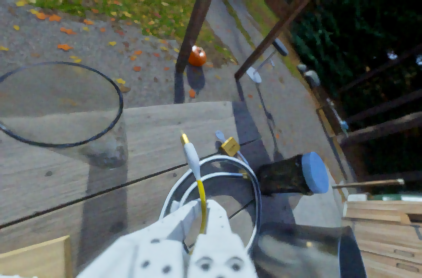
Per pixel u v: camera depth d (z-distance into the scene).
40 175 0.140
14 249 0.111
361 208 2.425
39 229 0.125
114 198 0.176
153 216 0.196
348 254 0.203
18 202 0.123
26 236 0.118
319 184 0.203
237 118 0.380
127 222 0.175
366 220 2.107
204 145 0.291
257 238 0.269
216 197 0.264
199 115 0.311
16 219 0.118
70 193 0.151
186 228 0.083
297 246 0.193
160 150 0.237
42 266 0.108
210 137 0.307
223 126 0.340
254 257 0.256
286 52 1.772
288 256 0.194
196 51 1.423
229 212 0.268
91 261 0.140
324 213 2.096
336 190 2.770
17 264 0.100
